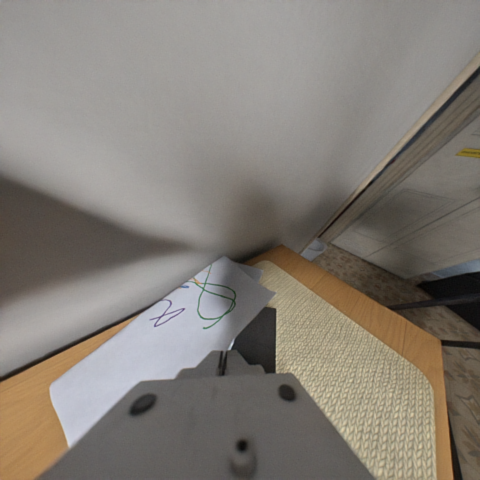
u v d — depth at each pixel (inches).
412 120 10.83
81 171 2.49
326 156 7.17
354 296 8.88
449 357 32.29
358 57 4.05
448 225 37.33
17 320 3.87
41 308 4.03
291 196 8.21
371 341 6.65
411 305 25.35
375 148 10.59
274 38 2.69
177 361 4.76
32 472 3.30
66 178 2.45
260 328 6.13
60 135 2.09
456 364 31.27
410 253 46.76
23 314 3.84
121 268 4.68
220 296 6.69
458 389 27.62
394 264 52.18
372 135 8.56
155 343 5.07
